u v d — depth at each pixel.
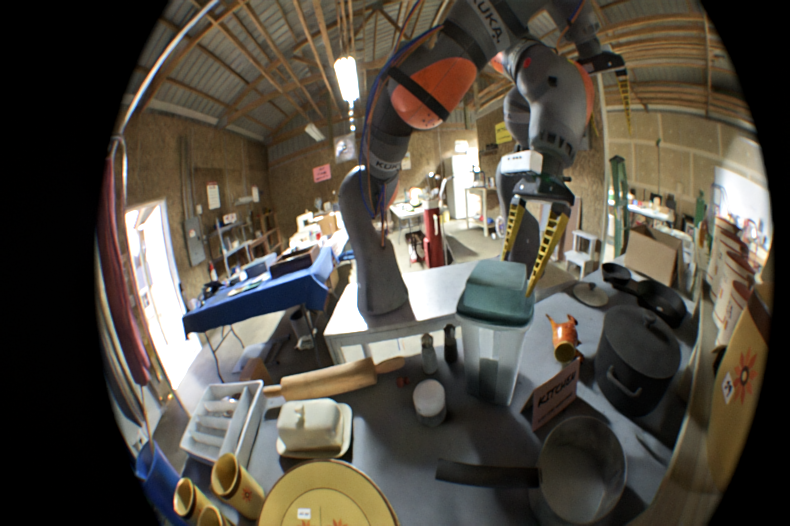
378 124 0.442
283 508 0.152
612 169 1.735
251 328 2.065
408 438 0.326
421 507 0.215
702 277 0.212
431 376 0.456
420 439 0.323
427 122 0.365
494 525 0.176
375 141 0.463
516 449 0.274
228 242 2.434
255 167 3.745
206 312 0.902
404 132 0.478
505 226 0.834
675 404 0.157
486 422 0.335
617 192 1.740
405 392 0.422
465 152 6.449
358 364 0.428
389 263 0.739
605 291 0.604
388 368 0.449
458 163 5.753
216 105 1.623
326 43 1.949
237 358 1.506
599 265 2.171
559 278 0.771
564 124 0.247
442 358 0.503
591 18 0.154
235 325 2.128
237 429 0.252
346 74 2.109
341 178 5.453
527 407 0.340
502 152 3.890
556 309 0.590
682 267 0.449
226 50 0.968
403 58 0.299
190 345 1.356
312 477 0.215
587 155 2.014
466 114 6.097
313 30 2.260
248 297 1.057
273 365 1.474
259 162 3.948
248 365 1.089
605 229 2.031
